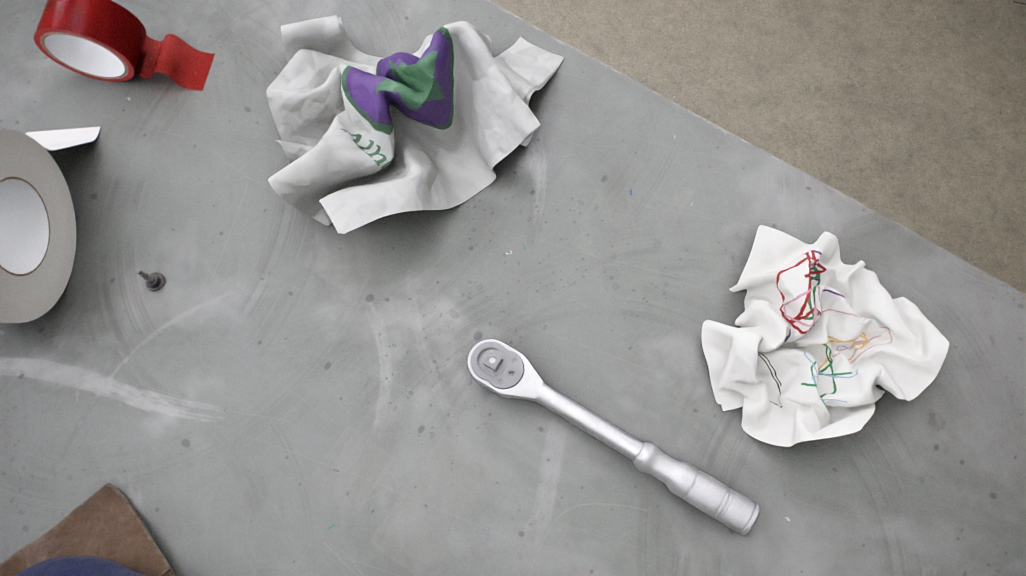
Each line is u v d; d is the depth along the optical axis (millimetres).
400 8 749
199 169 705
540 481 617
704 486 586
